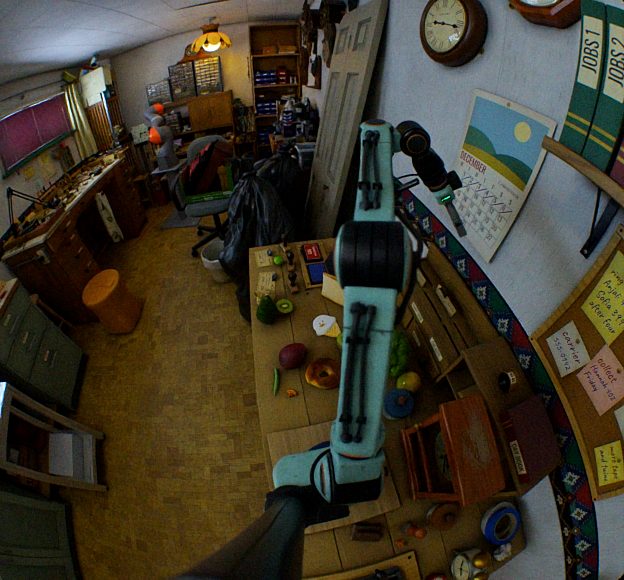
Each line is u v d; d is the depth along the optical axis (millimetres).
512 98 329
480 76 383
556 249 343
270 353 735
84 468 776
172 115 2366
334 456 239
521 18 169
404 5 472
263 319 761
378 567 312
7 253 909
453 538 342
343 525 400
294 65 2367
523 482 265
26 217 1148
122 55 1626
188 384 1371
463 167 568
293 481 346
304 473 356
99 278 1438
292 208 1612
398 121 830
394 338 608
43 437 789
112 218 1797
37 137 1047
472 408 364
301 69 2004
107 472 900
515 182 410
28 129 897
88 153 1878
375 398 212
